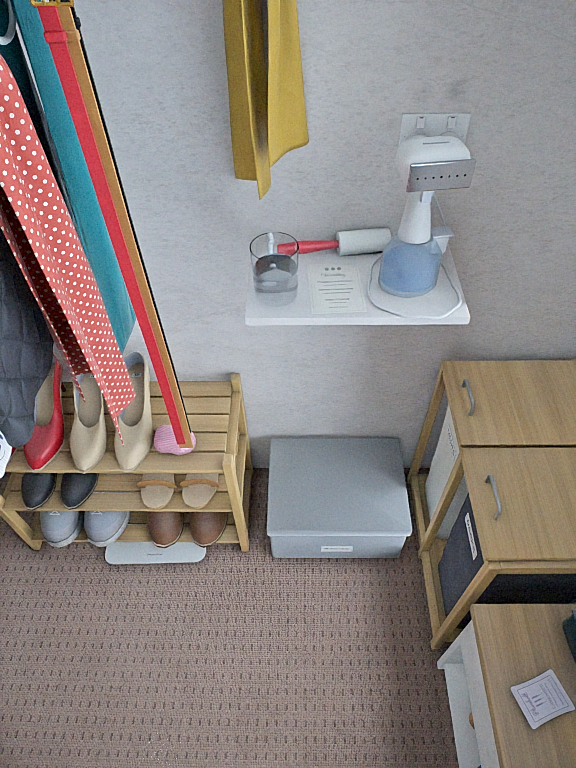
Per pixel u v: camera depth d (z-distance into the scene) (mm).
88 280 778
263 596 1525
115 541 1572
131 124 921
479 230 1076
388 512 1463
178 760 1278
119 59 841
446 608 1417
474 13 787
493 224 1065
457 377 1259
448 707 1338
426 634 1450
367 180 996
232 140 921
